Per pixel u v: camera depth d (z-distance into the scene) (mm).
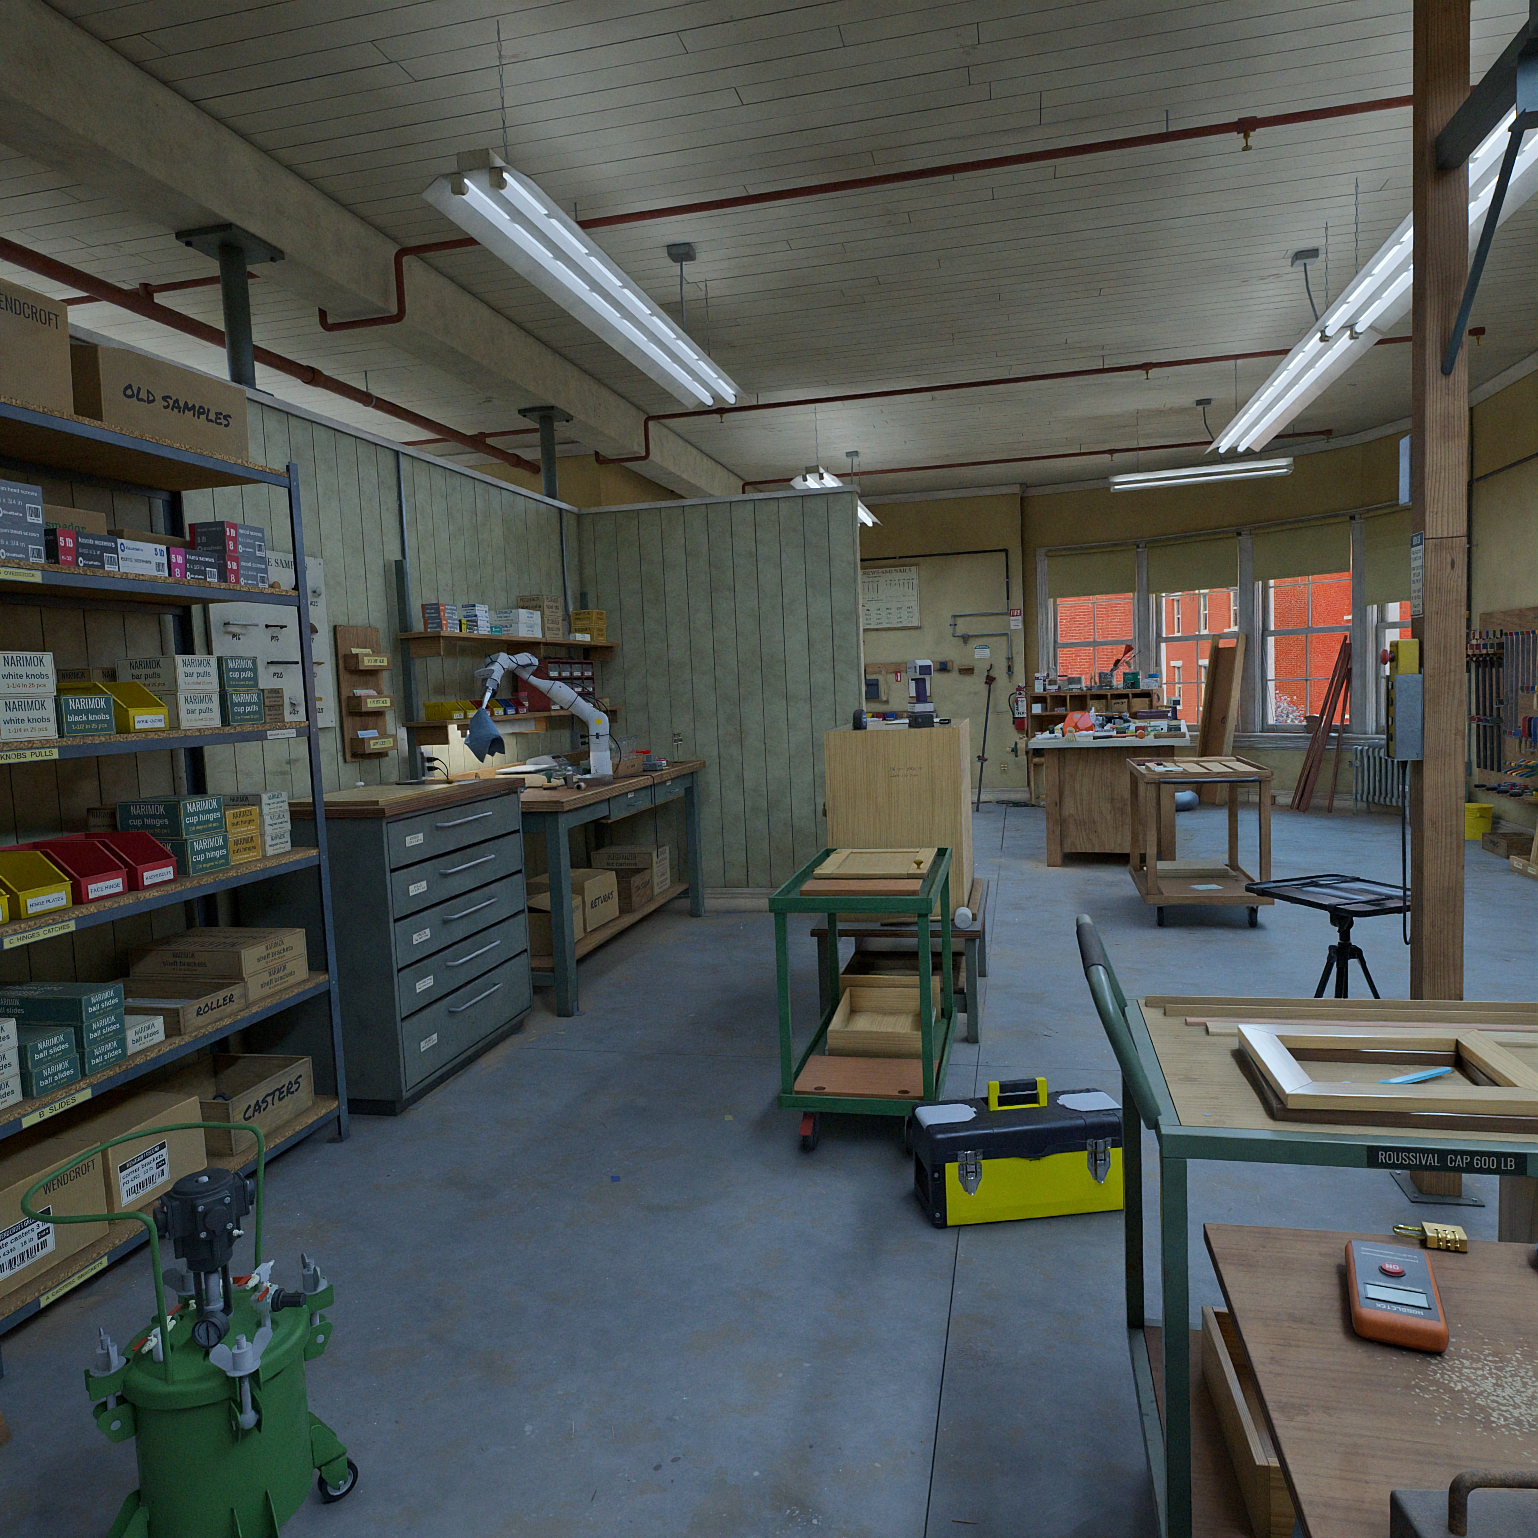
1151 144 3675
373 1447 1935
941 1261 2465
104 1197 2493
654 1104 3466
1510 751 7415
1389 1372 903
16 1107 2253
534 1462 1880
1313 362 4993
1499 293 5688
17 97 2753
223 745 3502
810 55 3240
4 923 2261
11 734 2285
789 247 4669
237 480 3129
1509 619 7379
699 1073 3725
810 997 4558
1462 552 2517
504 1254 2581
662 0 2949
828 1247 2547
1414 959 2668
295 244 3807
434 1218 2774
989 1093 2710
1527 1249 1079
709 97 3446
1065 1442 1871
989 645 11054
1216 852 7591
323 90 3310
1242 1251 1098
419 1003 3532
